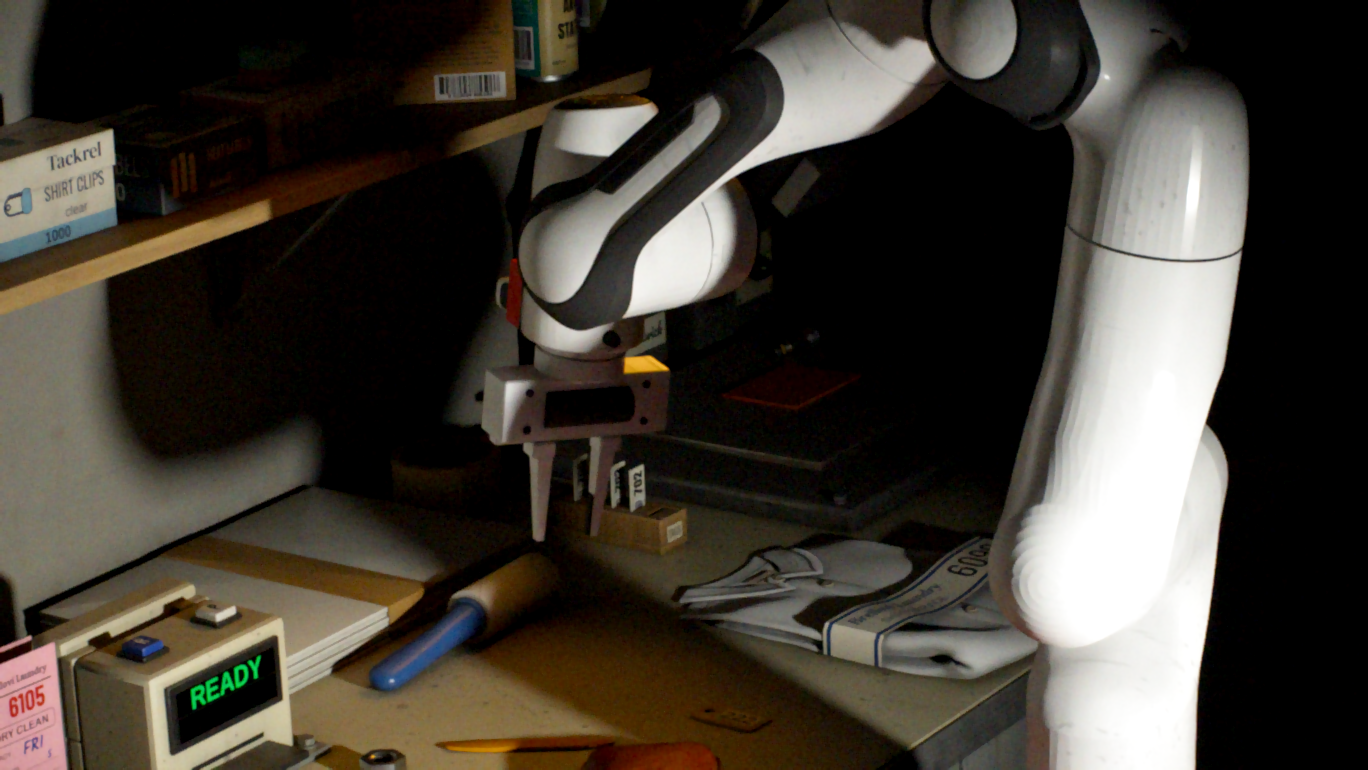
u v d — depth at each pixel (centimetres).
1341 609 533.0
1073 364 216.9
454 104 306.4
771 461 306.2
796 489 312.9
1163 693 224.4
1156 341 214.5
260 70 287.7
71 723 255.9
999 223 643.8
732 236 243.3
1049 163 600.8
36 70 282.0
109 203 269.9
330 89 289.5
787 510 310.4
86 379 292.2
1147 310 213.9
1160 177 211.4
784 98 227.2
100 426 294.4
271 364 311.6
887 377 326.0
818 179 311.4
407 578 292.3
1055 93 211.4
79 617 259.3
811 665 279.1
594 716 270.7
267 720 261.4
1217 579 302.4
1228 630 313.8
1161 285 213.3
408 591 289.4
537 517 257.9
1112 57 212.2
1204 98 211.2
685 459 321.9
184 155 274.0
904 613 281.4
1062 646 216.5
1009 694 273.5
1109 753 223.6
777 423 314.1
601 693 275.1
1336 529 566.9
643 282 238.2
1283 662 325.1
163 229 269.1
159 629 259.3
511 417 252.7
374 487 324.3
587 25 330.1
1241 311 637.2
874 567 294.3
